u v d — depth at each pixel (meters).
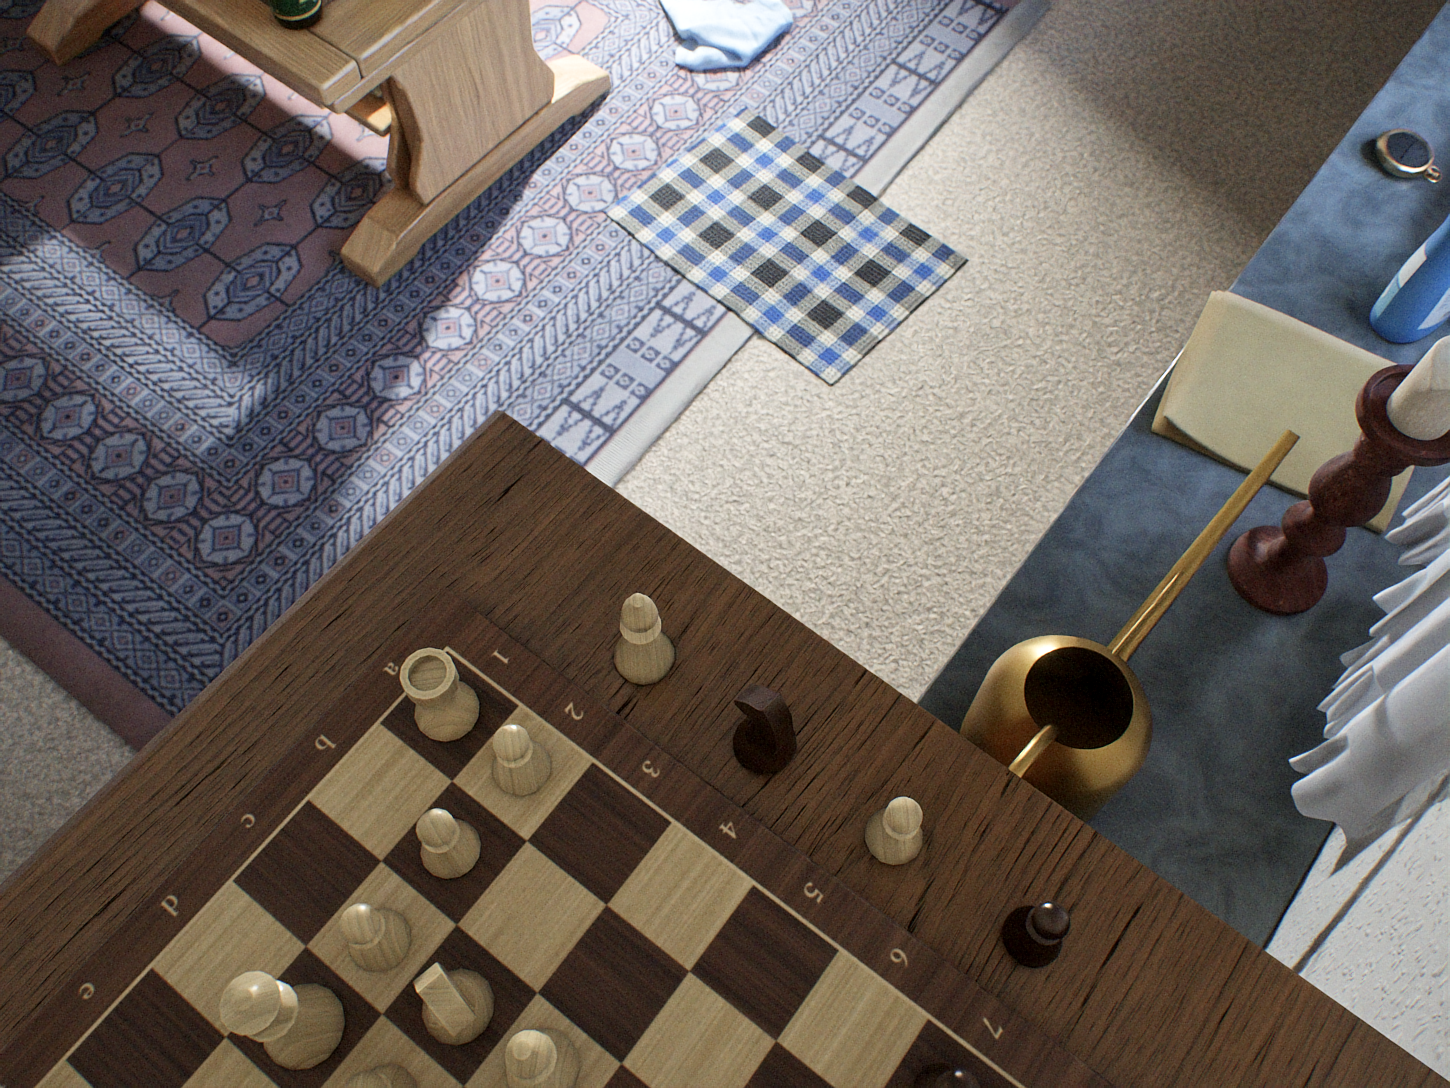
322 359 1.978
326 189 2.140
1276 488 1.032
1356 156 1.202
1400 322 1.078
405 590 0.522
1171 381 1.076
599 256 2.078
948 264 2.081
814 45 2.310
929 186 2.164
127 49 2.292
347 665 0.506
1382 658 0.826
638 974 0.441
